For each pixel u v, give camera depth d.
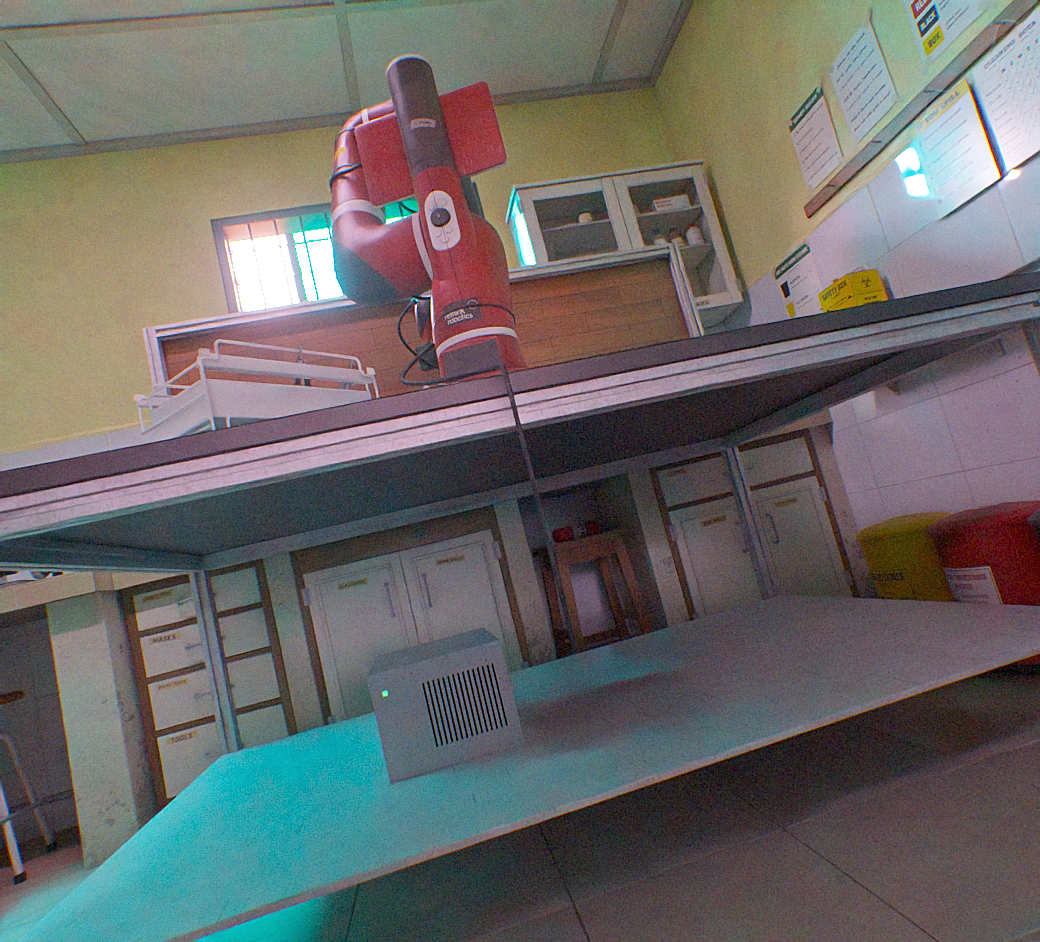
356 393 1.211
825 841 1.112
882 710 1.633
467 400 0.952
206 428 0.952
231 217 3.011
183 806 1.461
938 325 1.134
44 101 2.658
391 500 1.833
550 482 2.245
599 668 1.830
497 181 3.227
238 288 3.031
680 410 1.520
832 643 1.460
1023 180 1.689
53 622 2.045
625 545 2.747
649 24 3.059
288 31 2.621
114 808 1.990
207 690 2.187
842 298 2.204
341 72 2.889
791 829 1.178
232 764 1.770
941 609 1.519
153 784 2.142
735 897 1.019
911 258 2.079
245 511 1.408
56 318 2.822
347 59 2.813
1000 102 1.689
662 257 2.498
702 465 2.573
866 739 1.484
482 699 1.294
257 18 2.518
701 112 3.070
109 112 2.800
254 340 2.202
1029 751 1.249
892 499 2.403
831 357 1.076
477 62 3.028
